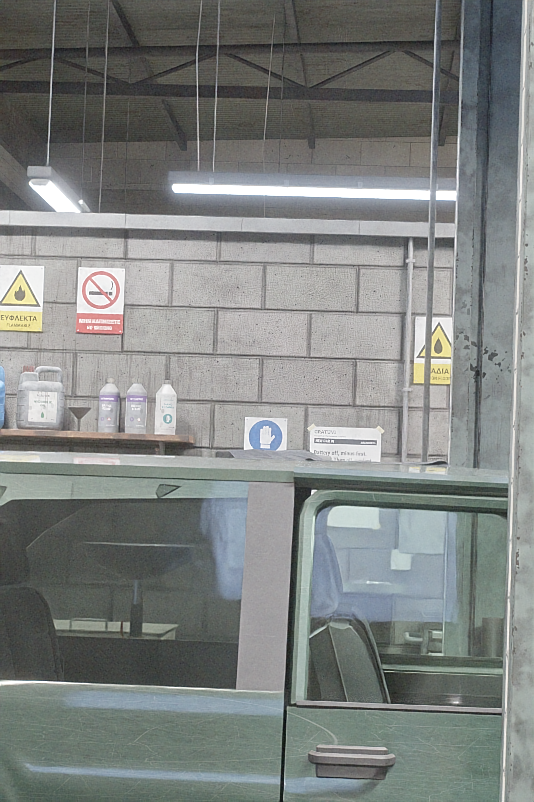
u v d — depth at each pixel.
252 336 8.401
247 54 12.498
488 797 4.099
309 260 8.407
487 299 6.575
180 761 4.153
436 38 6.507
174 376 8.408
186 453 8.386
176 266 8.437
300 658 4.202
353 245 8.400
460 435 6.353
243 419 8.381
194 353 8.410
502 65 6.619
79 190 16.163
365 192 9.638
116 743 4.168
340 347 8.377
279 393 8.380
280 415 8.373
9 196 14.739
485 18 6.632
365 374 8.364
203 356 8.406
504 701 3.466
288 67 13.570
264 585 4.270
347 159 16.058
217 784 4.137
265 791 4.127
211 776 4.143
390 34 12.641
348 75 13.797
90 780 4.155
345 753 4.125
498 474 4.488
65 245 8.468
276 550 4.304
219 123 15.440
